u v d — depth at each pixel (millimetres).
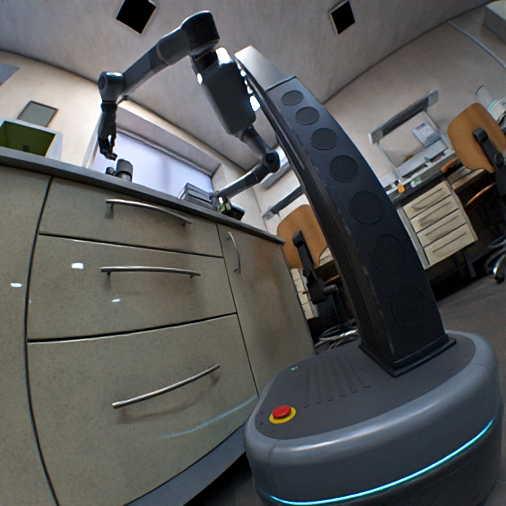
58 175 275
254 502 267
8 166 177
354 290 350
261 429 227
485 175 716
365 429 145
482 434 70
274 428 219
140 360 305
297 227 1122
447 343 177
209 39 302
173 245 484
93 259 302
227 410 399
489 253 857
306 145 343
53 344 195
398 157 1485
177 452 269
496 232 806
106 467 170
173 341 378
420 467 96
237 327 552
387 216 259
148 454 231
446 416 101
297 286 1622
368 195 277
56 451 127
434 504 66
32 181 222
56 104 728
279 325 742
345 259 349
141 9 717
